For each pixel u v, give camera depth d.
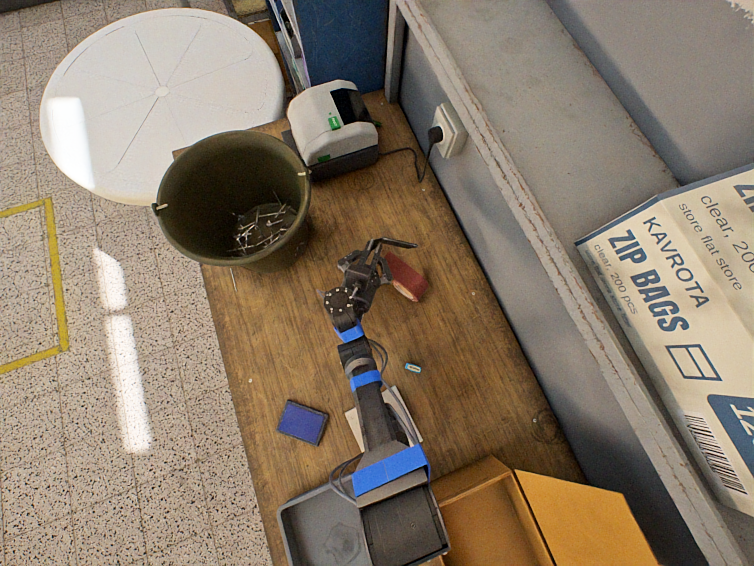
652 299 0.239
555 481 0.525
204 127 1.138
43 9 2.254
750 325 0.188
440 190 0.901
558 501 0.529
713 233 0.204
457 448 0.715
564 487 0.512
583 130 0.335
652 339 0.250
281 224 0.856
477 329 0.791
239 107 1.165
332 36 0.836
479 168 0.694
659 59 0.312
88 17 2.240
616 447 0.584
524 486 0.591
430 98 0.798
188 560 1.366
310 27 0.795
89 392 1.549
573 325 0.578
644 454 0.522
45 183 1.866
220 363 1.597
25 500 1.418
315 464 0.701
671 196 0.212
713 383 0.215
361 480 0.334
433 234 0.862
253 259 0.586
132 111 1.152
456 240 0.858
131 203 1.099
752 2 0.243
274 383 0.748
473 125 0.339
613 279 0.268
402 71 0.902
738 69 0.262
